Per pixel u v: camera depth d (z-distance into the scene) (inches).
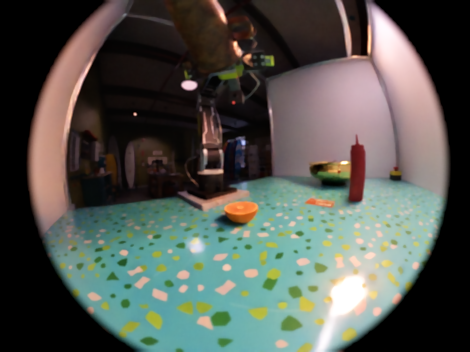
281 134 39.23
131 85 79.79
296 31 43.53
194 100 143.23
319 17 26.08
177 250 5.79
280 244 6.43
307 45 53.68
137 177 184.61
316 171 20.72
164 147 226.70
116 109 109.22
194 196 15.92
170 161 237.19
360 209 8.21
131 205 11.97
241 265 4.95
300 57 68.38
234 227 9.04
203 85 16.60
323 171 19.15
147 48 44.29
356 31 21.37
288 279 3.67
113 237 5.06
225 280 3.95
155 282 3.08
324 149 30.19
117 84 68.10
